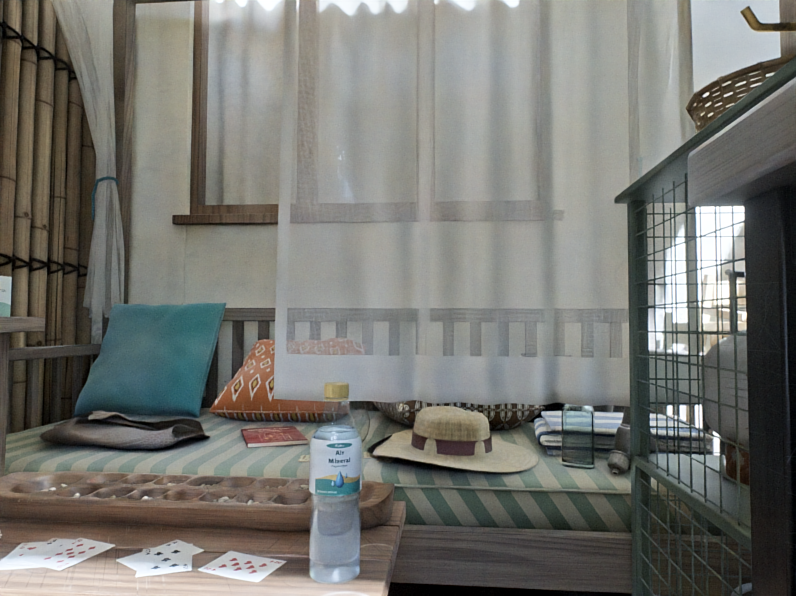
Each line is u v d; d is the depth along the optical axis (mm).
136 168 2239
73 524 870
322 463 677
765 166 225
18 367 1832
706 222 2032
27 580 679
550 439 1301
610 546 1041
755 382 266
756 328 265
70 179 2093
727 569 928
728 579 1020
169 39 2251
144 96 2250
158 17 2260
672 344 952
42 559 728
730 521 621
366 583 676
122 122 2148
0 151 1777
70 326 2079
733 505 677
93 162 2207
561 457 1292
